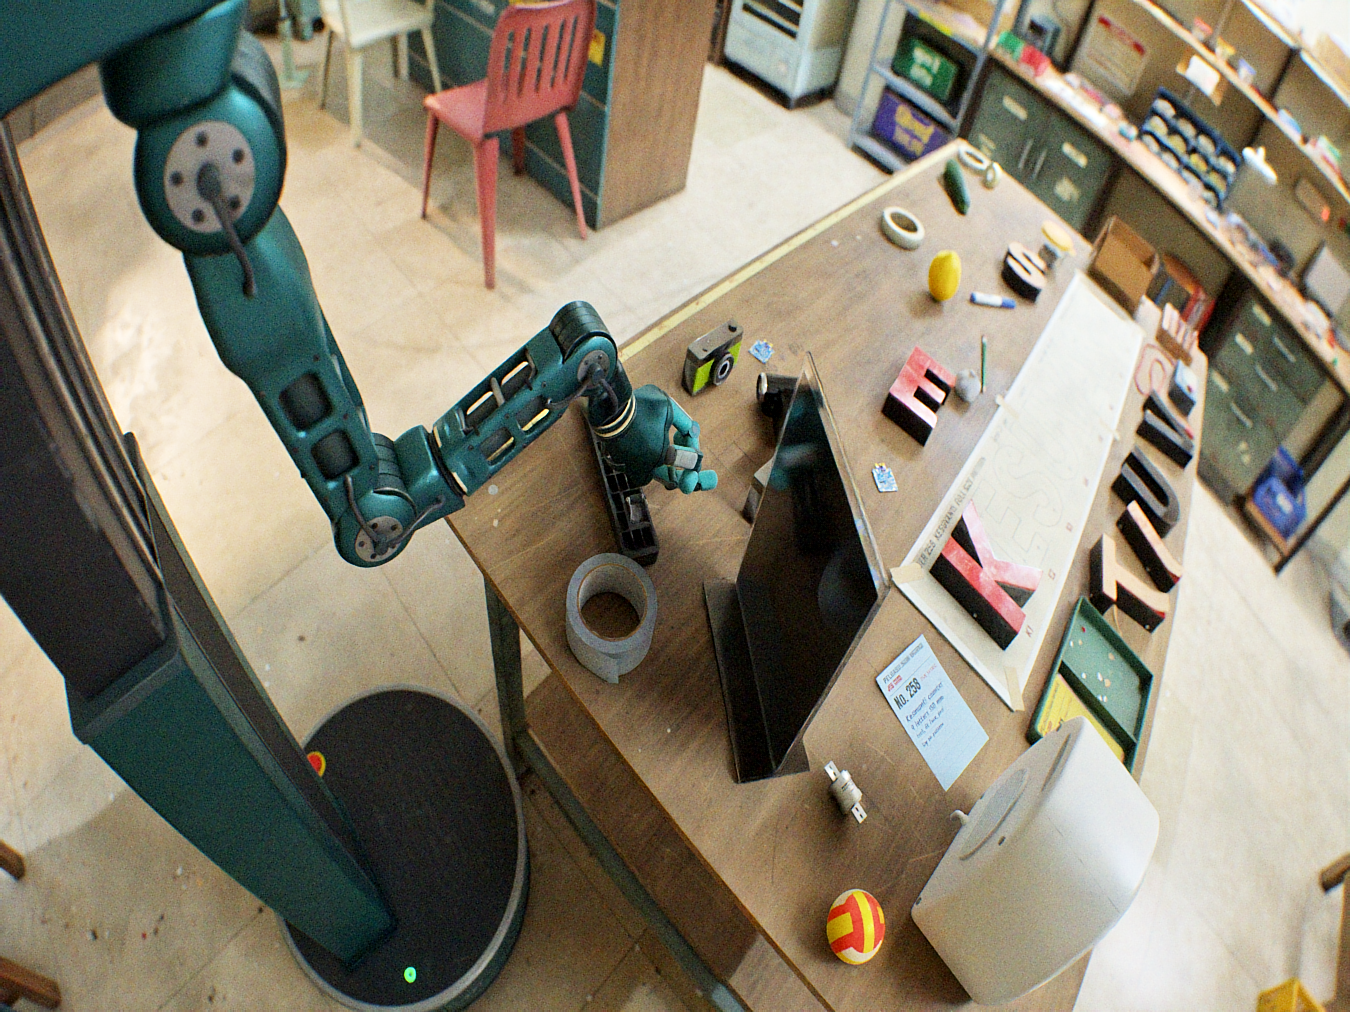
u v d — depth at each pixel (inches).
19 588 11.06
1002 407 45.94
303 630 59.90
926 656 33.29
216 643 22.59
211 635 22.15
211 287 14.41
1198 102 94.43
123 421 67.14
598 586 31.38
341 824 39.34
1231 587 91.67
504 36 70.37
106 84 9.77
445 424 25.35
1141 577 40.21
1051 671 33.94
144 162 11.23
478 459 25.50
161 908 43.25
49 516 11.15
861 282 50.72
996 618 33.87
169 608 16.50
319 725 46.29
